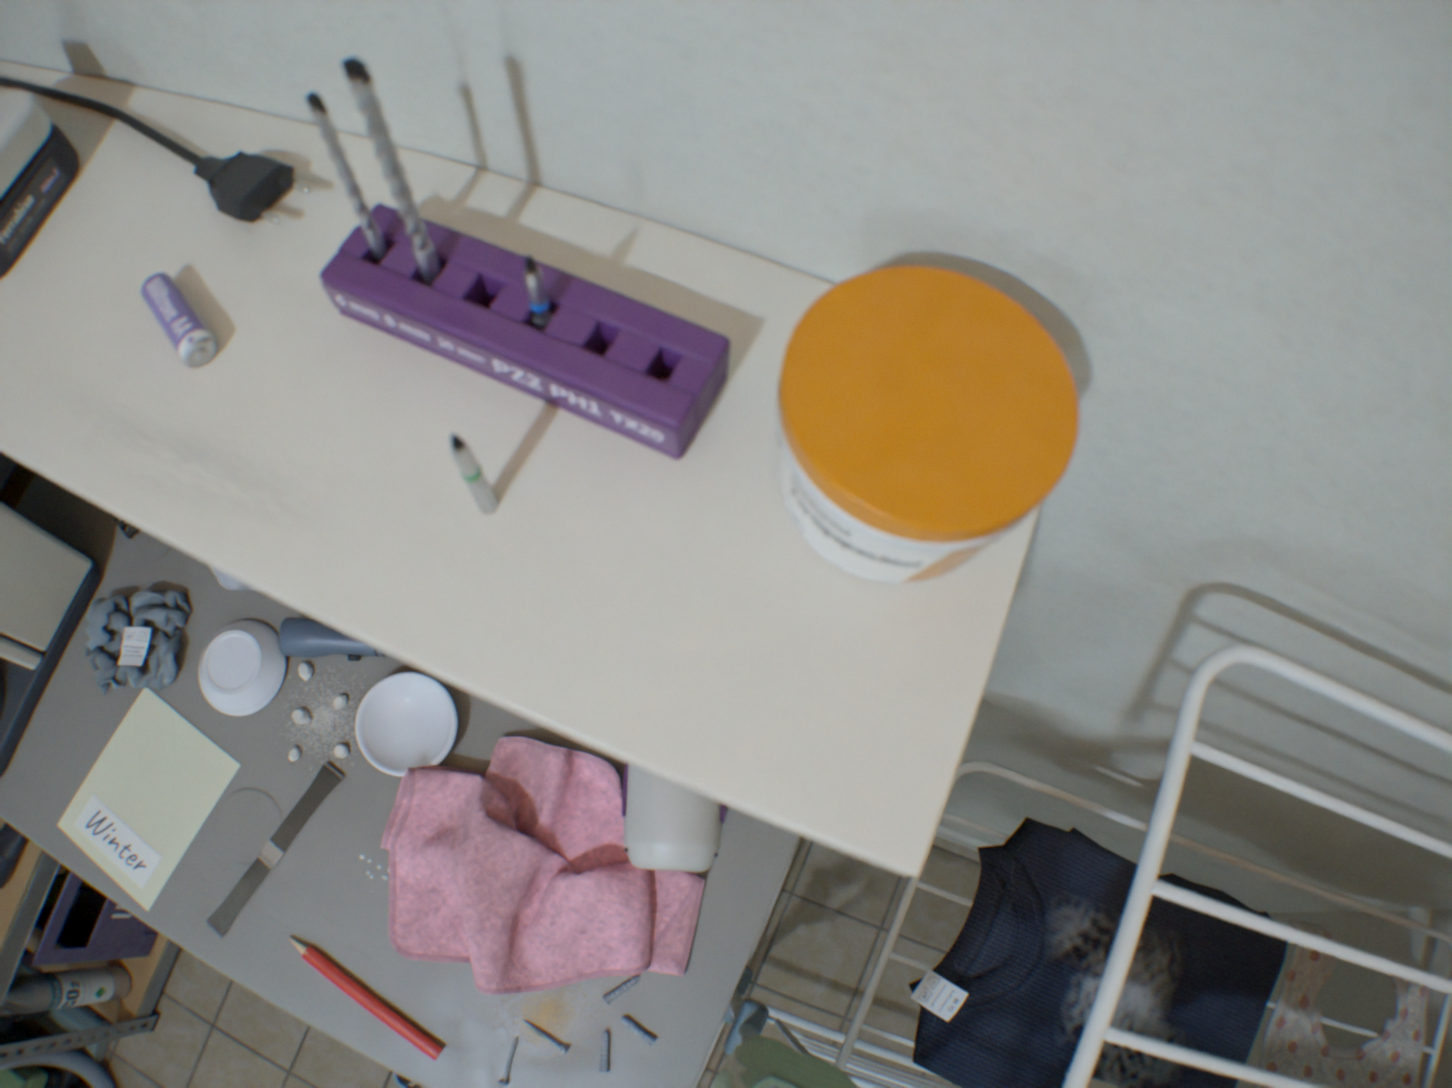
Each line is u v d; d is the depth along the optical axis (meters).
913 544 0.250
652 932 0.631
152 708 0.675
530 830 0.646
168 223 0.348
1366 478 0.302
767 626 0.295
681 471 0.313
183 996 1.340
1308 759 0.571
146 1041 1.305
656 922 0.633
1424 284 0.216
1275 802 0.683
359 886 0.638
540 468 0.312
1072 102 0.225
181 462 0.309
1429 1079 0.603
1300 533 0.353
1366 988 0.845
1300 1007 0.630
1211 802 0.753
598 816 0.663
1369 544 0.335
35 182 0.334
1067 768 0.836
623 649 0.291
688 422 0.296
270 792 0.659
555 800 0.645
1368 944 0.879
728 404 0.323
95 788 0.649
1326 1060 0.618
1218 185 0.226
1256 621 0.436
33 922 0.946
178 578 0.716
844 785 0.278
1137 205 0.247
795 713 0.285
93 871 0.627
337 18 0.300
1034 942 0.638
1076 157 0.242
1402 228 0.204
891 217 0.299
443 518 0.304
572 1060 0.602
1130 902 0.312
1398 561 0.335
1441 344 0.230
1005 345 0.259
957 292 0.265
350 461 0.311
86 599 0.696
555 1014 0.613
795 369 0.253
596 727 0.282
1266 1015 1.010
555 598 0.296
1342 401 0.275
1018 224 0.277
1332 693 0.340
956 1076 0.599
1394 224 0.205
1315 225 0.220
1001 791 1.039
